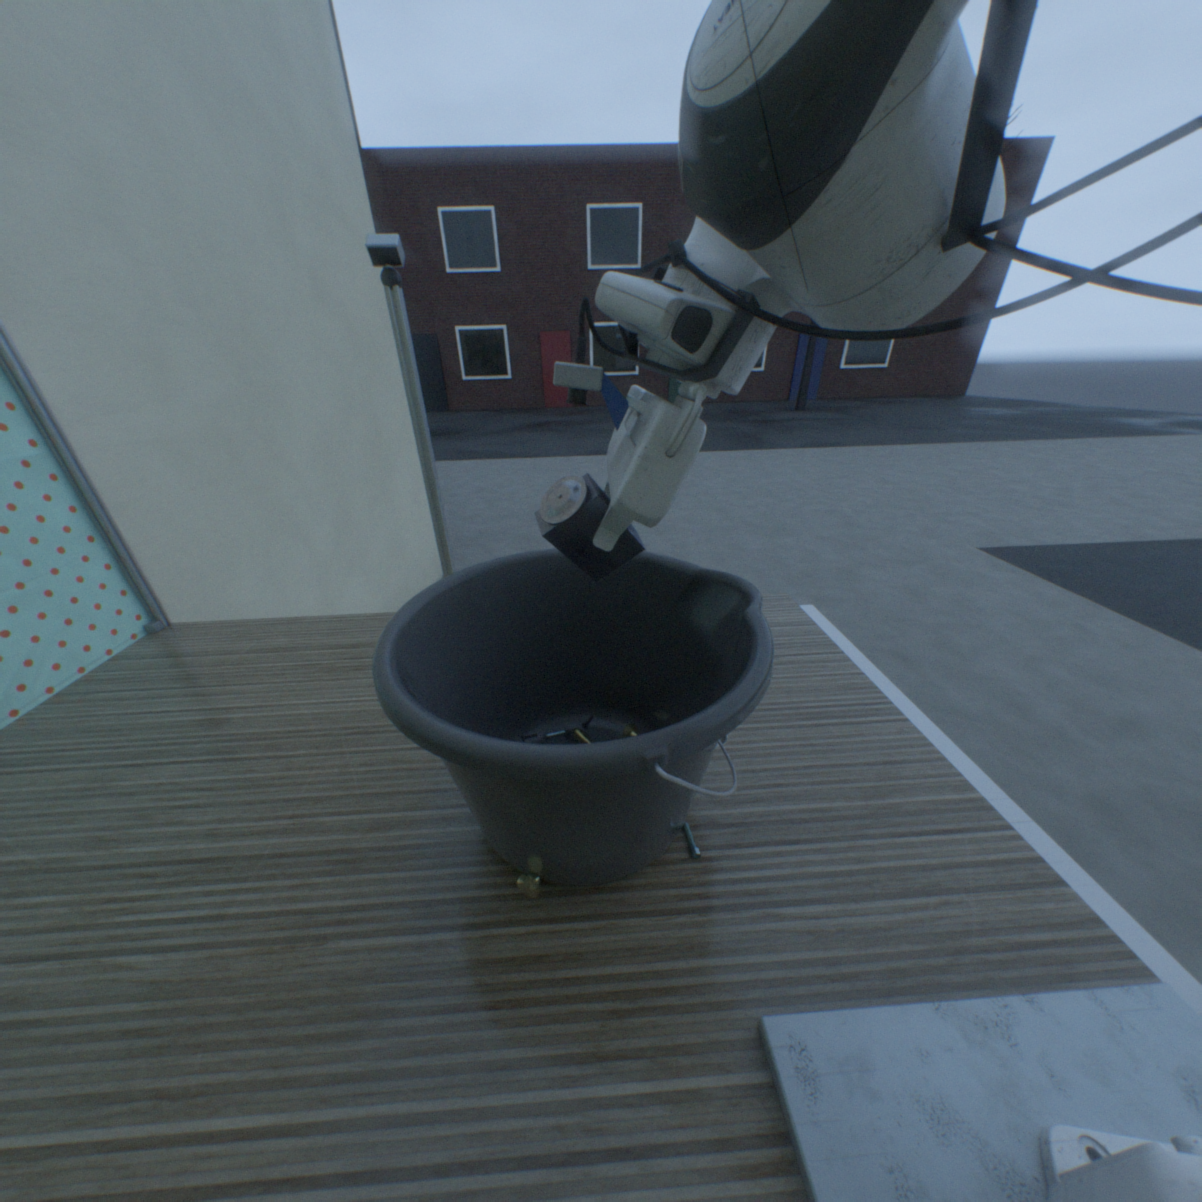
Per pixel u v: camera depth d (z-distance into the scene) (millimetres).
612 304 277
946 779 531
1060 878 429
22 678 677
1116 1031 320
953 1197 259
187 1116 306
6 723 656
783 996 355
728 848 463
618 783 309
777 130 164
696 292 287
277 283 1482
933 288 229
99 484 899
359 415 2015
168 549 1044
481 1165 284
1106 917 401
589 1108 305
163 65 1088
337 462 1810
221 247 1246
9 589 667
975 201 189
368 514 2060
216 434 1200
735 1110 302
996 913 404
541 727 609
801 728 609
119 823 508
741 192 183
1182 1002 333
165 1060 332
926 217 198
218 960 387
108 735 632
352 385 1963
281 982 372
